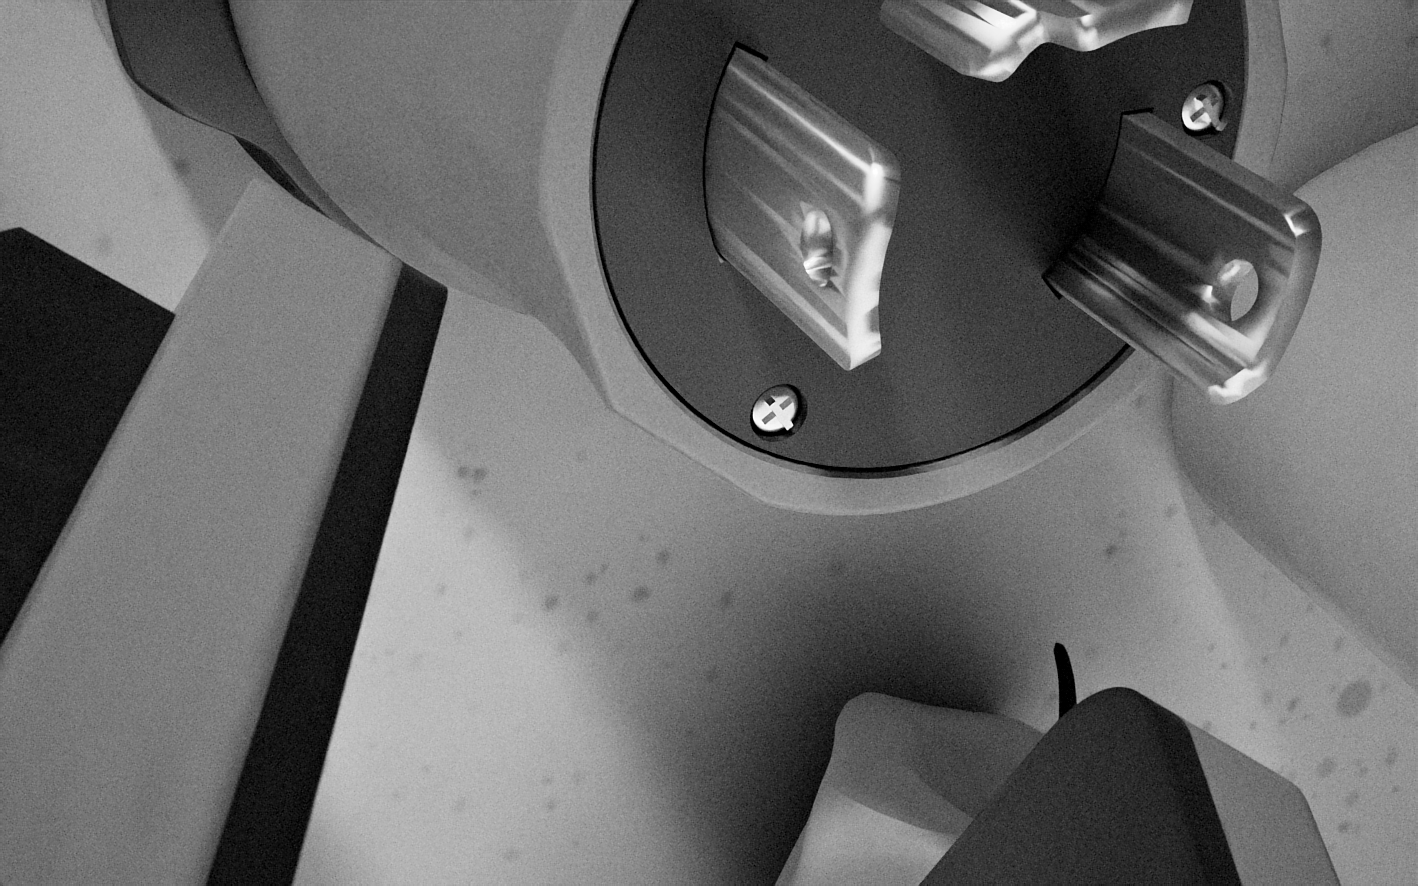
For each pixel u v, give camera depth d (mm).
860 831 219
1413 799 291
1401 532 207
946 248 141
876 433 145
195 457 53
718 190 131
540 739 233
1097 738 78
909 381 144
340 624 51
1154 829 71
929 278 142
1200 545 258
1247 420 229
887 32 133
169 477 52
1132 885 71
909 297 142
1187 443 241
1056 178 142
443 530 218
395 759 227
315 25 160
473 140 141
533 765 234
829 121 120
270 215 66
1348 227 229
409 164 156
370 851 230
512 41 133
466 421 214
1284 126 237
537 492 220
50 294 64
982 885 80
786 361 140
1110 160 143
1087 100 141
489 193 143
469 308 209
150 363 64
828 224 122
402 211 164
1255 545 238
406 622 221
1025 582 250
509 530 221
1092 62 140
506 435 216
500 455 217
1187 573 259
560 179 129
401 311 66
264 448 55
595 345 134
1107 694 79
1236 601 264
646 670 234
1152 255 139
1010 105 139
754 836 250
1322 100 238
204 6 174
